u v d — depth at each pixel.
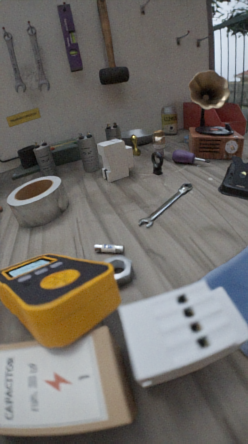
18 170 0.577
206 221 0.247
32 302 0.090
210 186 0.324
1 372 0.078
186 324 0.072
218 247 0.205
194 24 0.531
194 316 0.075
